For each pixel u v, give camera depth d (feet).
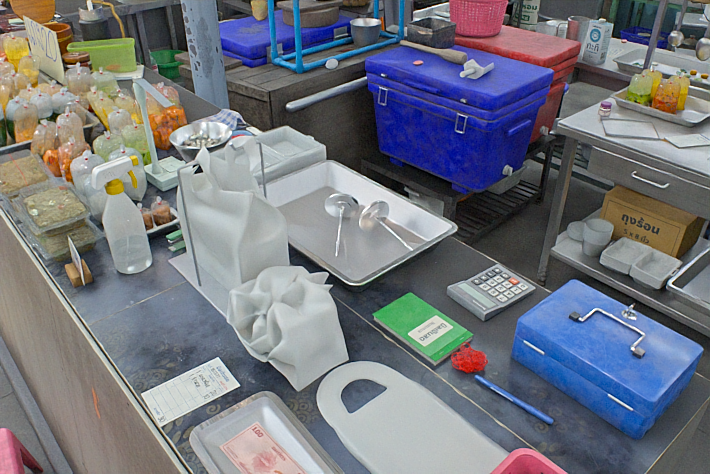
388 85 8.581
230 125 6.349
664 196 6.852
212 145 5.427
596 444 3.037
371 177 10.561
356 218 4.823
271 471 2.897
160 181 5.163
